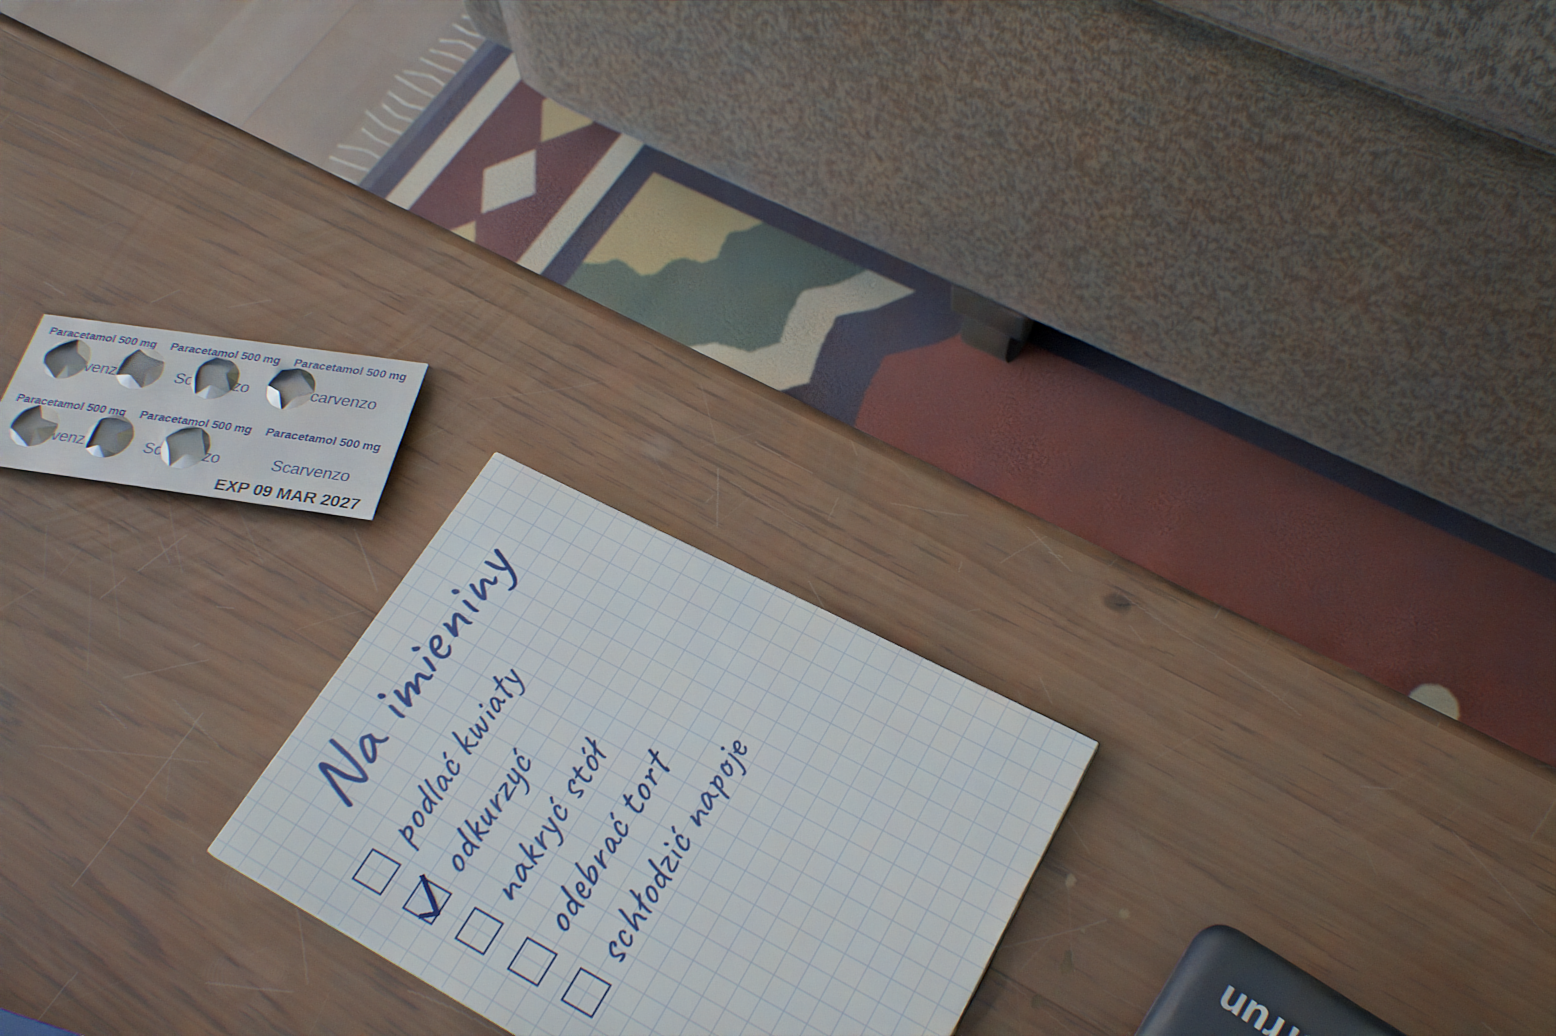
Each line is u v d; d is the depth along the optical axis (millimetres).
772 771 347
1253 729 350
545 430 393
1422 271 699
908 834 340
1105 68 704
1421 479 809
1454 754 345
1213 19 655
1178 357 833
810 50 797
